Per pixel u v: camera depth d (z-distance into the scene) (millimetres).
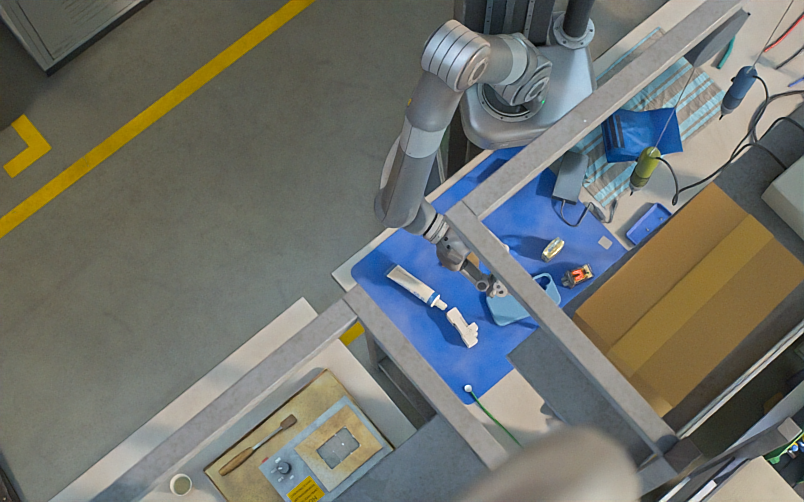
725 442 3479
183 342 3591
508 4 2490
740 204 1979
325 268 3648
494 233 2725
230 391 1592
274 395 2631
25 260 3672
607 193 2747
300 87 3819
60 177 3746
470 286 2691
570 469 555
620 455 597
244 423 2615
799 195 1903
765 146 2007
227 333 3596
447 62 2141
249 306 3619
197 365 3570
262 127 3782
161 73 3841
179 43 3870
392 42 3858
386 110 3791
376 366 3470
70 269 3661
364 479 1863
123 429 3520
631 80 1708
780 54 2840
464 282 2694
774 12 2871
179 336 3596
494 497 537
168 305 3624
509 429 2601
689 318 1803
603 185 2753
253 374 1598
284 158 3751
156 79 3835
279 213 3701
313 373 2643
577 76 2654
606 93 1703
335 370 2644
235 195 3720
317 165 3743
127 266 3661
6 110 3814
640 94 2816
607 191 2749
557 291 2673
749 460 2148
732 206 1853
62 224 3703
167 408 2627
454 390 2625
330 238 3675
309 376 2641
